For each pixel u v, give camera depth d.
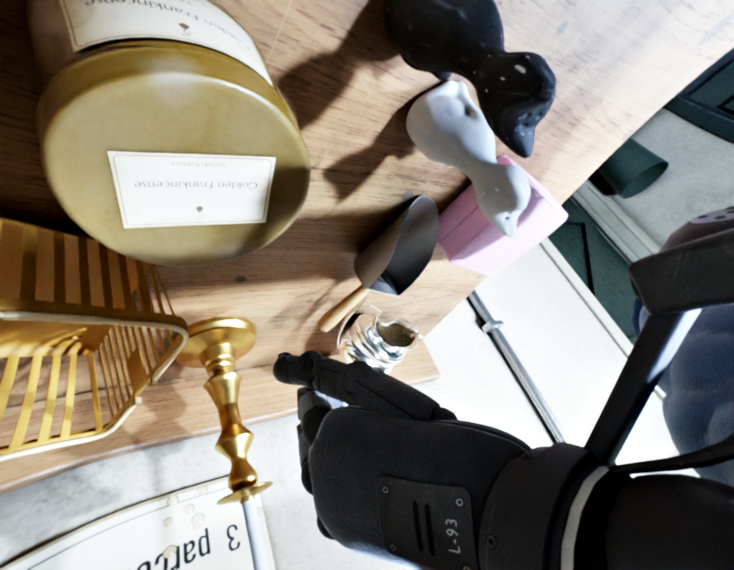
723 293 0.099
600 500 0.110
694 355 0.157
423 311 0.569
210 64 0.134
